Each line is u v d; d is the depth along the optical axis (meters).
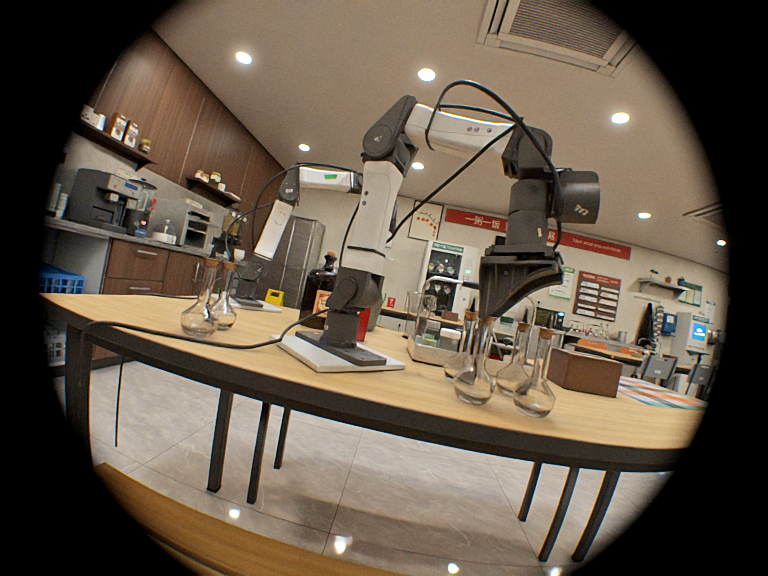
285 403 0.432
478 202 4.728
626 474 1.736
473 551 0.998
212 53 2.292
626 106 1.937
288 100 2.909
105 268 1.630
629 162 2.618
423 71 2.168
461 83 0.370
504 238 4.931
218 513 0.938
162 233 2.214
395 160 0.523
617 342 4.350
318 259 5.211
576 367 0.639
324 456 1.488
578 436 0.355
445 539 1.048
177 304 0.694
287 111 3.129
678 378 4.359
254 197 4.265
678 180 2.594
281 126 3.499
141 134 2.229
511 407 0.440
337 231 5.215
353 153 3.897
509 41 1.672
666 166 2.458
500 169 0.480
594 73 1.709
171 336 0.420
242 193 3.947
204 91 2.806
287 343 0.515
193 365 0.383
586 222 0.401
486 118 2.586
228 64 2.432
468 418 0.363
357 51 2.087
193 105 2.717
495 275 0.412
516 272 0.405
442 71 2.130
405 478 1.433
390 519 1.118
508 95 2.220
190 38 2.099
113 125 1.841
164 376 1.938
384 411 0.363
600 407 0.522
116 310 0.487
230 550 0.397
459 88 2.278
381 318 5.082
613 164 2.739
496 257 0.410
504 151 0.433
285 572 0.386
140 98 2.107
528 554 0.994
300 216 5.275
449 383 0.515
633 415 0.493
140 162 2.260
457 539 1.056
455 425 0.356
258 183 4.289
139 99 2.101
